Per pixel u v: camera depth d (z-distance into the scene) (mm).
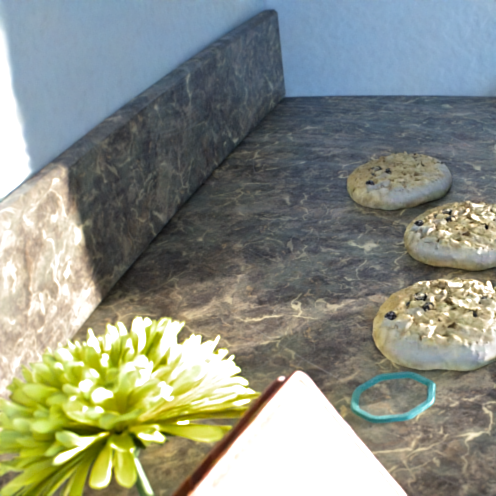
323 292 461
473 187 577
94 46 446
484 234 482
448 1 715
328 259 494
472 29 728
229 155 655
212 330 431
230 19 663
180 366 266
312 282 471
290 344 417
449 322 404
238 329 431
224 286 470
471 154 632
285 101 775
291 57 768
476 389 381
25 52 373
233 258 500
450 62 751
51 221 394
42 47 389
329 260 493
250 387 387
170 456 344
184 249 513
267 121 725
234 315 443
